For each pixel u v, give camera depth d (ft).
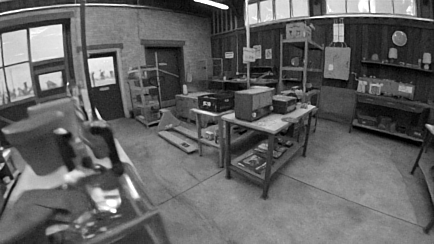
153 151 8.734
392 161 6.141
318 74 9.375
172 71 18.795
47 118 1.871
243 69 18.196
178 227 4.213
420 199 3.513
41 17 7.776
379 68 8.843
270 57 15.382
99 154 2.026
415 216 3.018
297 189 5.487
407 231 2.710
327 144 8.670
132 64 14.681
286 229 3.963
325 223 3.910
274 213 4.571
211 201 5.229
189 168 7.150
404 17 6.190
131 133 11.455
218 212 4.763
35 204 1.029
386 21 7.323
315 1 10.318
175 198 5.364
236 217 4.545
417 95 7.133
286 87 15.092
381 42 8.168
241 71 18.456
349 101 11.212
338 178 5.742
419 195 3.692
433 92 6.170
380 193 4.458
